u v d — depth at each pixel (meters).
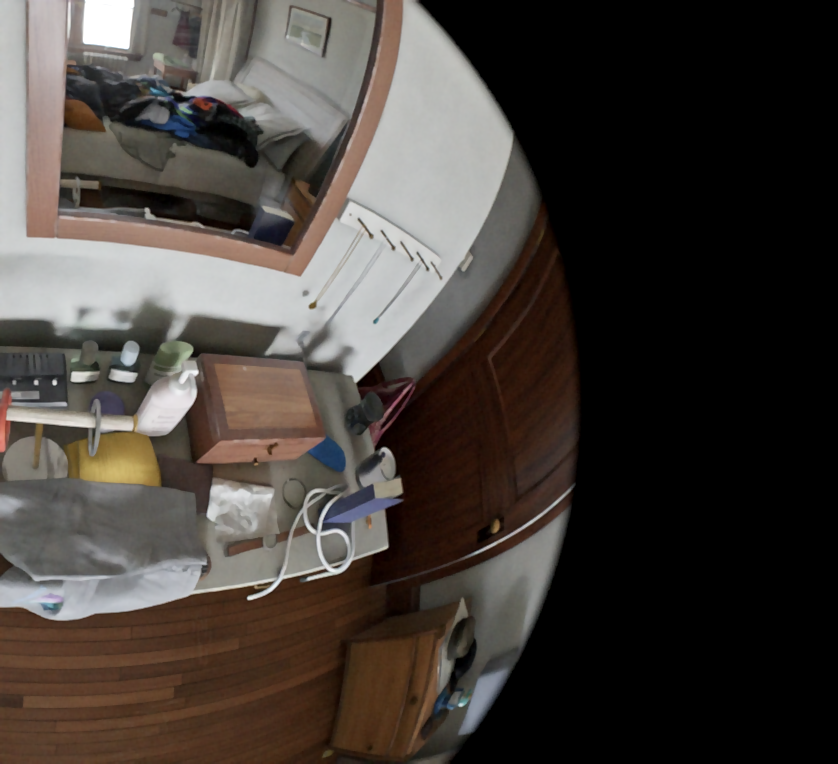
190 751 0.930
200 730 0.978
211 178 0.421
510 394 0.411
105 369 0.758
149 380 0.719
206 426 0.610
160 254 0.578
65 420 0.469
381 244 0.391
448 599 0.610
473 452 0.652
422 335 1.089
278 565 0.555
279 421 0.570
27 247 0.594
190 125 0.356
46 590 0.540
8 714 1.082
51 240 0.578
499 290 0.428
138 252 0.581
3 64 0.323
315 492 0.616
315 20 0.141
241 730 0.940
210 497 0.614
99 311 0.720
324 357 0.756
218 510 0.615
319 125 0.285
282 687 1.010
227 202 0.450
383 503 0.446
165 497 0.613
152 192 0.462
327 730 0.799
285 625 1.160
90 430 0.525
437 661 0.369
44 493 0.614
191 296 0.655
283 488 0.625
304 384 0.605
